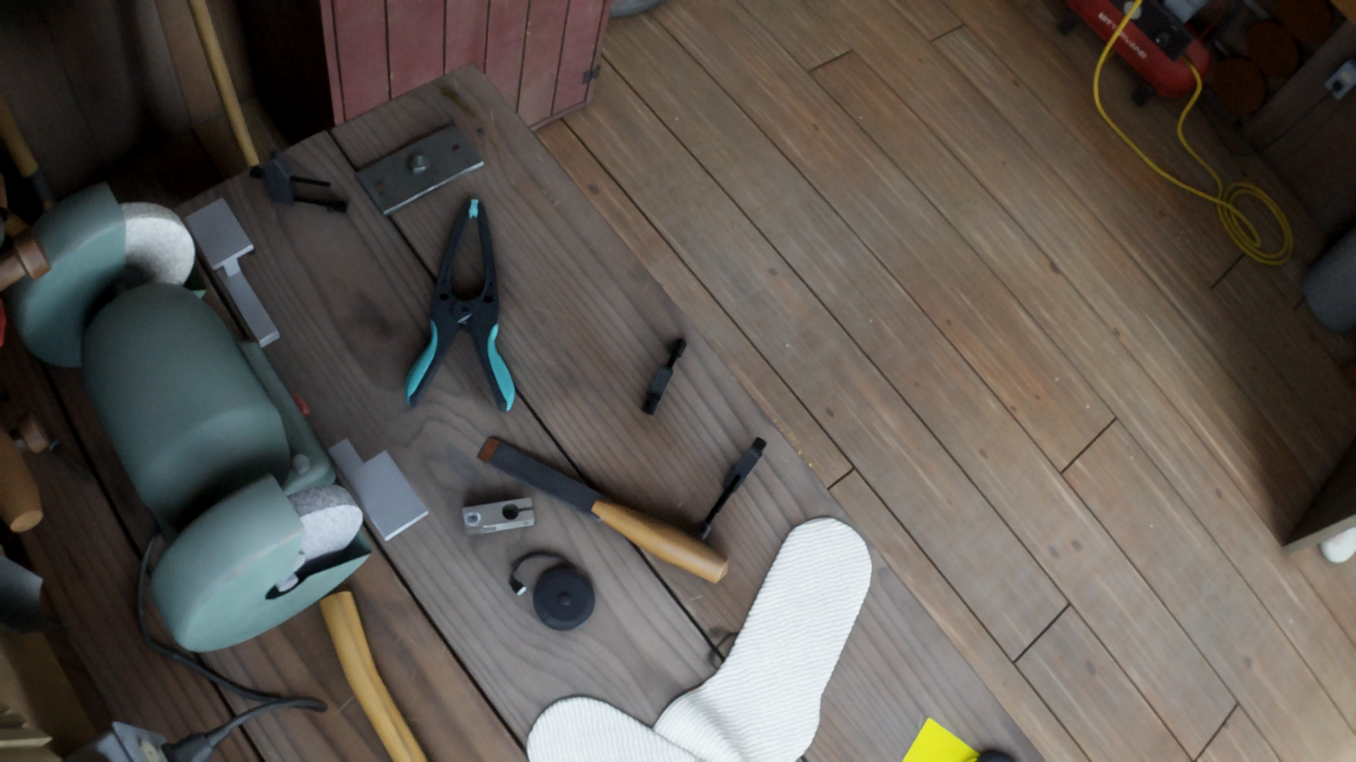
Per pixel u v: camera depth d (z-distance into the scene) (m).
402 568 0.826
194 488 0.641
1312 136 2.463
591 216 1.008
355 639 0.769
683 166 2.181
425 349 0.913
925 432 2.022
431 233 0.965
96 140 1.806
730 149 2.227
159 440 0.639
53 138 1.713
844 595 0.889
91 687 1.035
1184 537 2.045
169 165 1.937
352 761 0.751
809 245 2.158
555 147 2.137
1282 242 2.517
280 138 2.015
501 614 0.827
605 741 0.795
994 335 2.160
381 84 1.662
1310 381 2.324
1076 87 2.576
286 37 1.646
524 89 1.982
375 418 0.876
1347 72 2.228
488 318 0.913
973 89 2.478
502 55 1.833
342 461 0.803
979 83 2.493
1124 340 2.235
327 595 0.803
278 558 0.617
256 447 0.667
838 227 2.195
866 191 2.255
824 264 2.145
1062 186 2.399
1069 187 2.406
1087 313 2.244
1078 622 1.910
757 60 2.362
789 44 2.407
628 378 0.942
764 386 1.993
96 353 0.660
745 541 0.897
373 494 0.732
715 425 0.939
